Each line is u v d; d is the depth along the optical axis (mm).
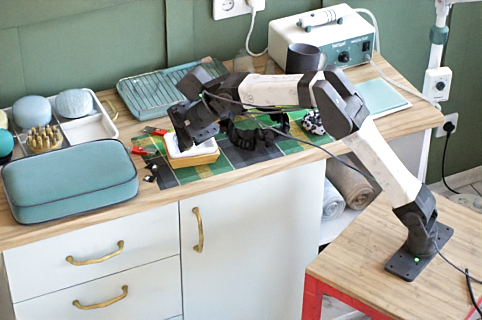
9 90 2489
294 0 2724
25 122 2389
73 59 2529
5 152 2286
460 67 3163
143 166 2328
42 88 2540
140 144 2393
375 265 2069
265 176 2376
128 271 2367
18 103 2421
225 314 2621
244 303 2628
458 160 3458
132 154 2364
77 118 2443
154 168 2317
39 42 2455
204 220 2375
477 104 3323
